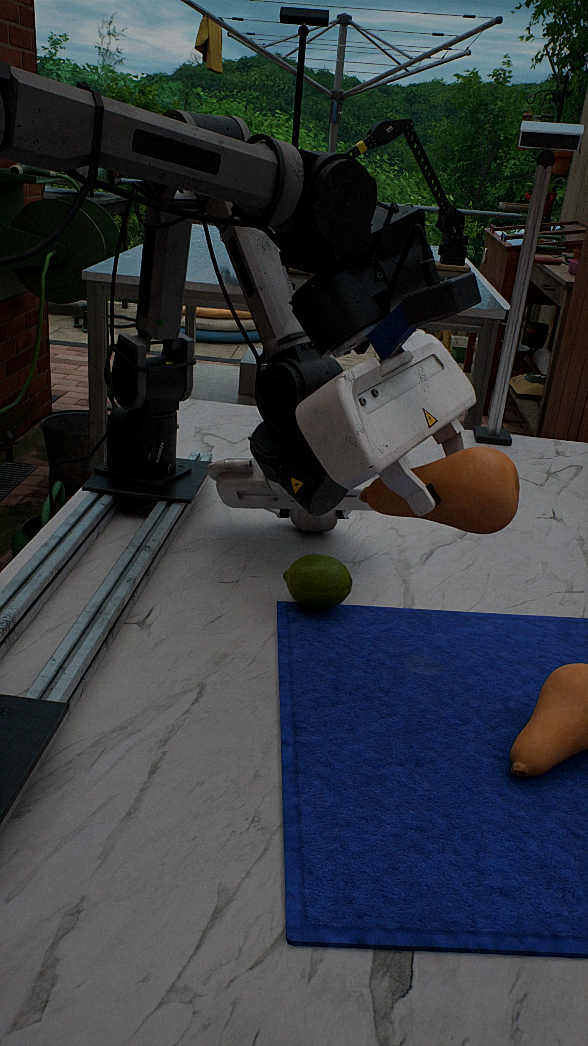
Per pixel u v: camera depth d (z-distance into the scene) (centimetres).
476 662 81.3
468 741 70.3
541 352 484.3
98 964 49.7
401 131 288.3
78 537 93.4
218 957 50.7
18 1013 46.7
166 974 49.4
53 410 406.1
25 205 348.0
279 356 85.4
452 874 57.3
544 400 337.1
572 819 63.1
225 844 58.6
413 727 71.4
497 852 59.5
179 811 61.1
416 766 67.0
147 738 68.1
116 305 652.3
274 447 89.1
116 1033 46.1
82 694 72.6
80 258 322.8
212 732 69.4
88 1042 45.6
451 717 73.1
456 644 84.0
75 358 497.4
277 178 56.4
